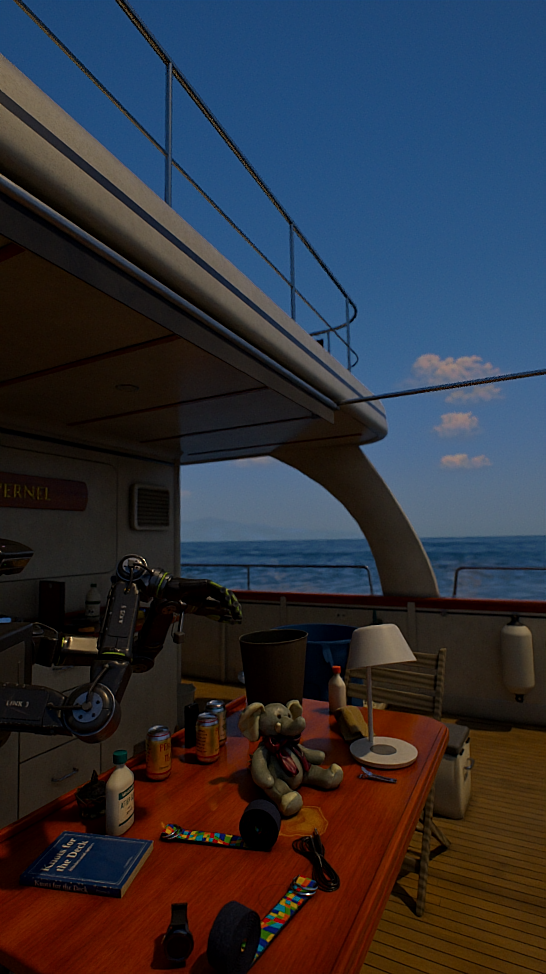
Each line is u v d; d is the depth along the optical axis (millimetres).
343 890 845
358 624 4106
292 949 722
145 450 3686
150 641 1355
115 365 2034
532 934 1620
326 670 2727
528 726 3426
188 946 694
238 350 1661
